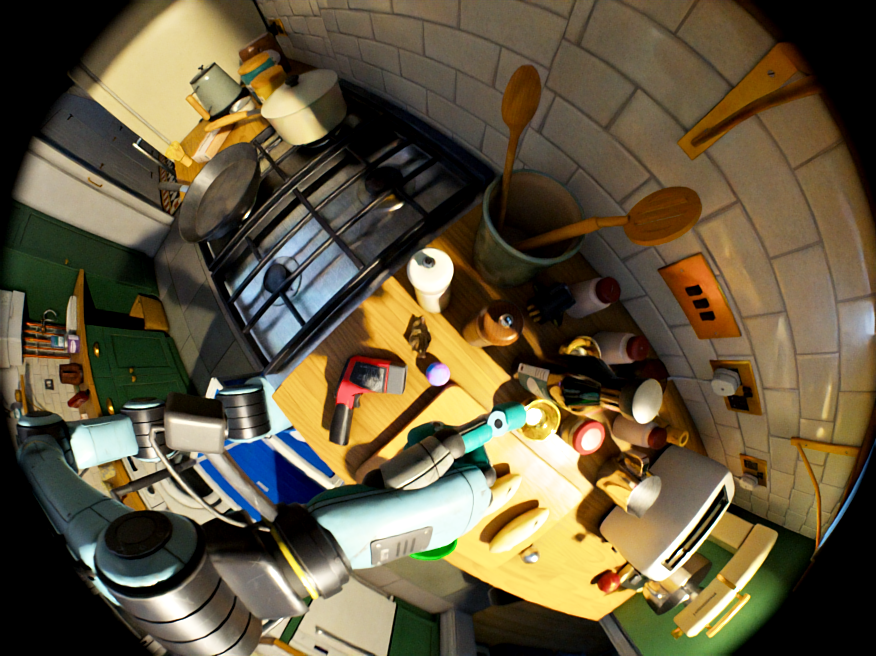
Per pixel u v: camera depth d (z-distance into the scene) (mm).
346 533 94
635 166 206
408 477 128
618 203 271
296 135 390
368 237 441
